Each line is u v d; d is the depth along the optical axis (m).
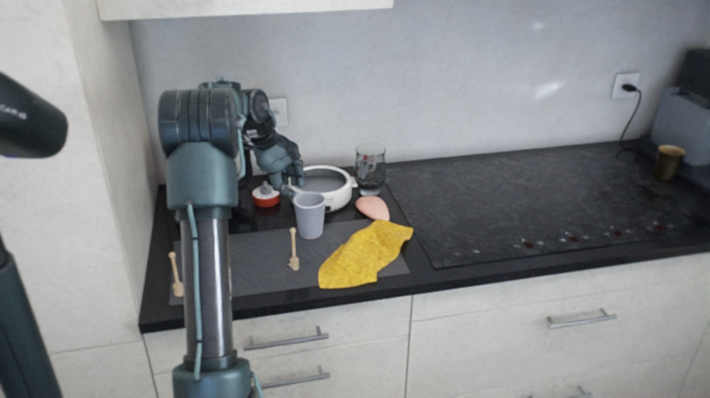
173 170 0.802
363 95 1.700
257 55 1.573
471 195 1.639
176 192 0.798
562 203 1.602
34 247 1.065
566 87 1.840
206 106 0.798
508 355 1.511
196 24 1.499
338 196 1.542
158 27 1.482
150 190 1.536
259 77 1.604
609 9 1.739
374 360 1.409
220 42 1.535
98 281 1.130
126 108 1.313
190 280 0.808
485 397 1.576
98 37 1.099
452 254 1.387
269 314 1.239
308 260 1.368
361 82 1.678
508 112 1.838
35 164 0.990
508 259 1.377
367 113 1.731
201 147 0.796
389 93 1.715
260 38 1.553
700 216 1.553
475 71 1.742
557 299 1.451
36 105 0.509
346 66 1.644
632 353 1.625
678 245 1.432
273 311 1.237
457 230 1.479
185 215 0.806
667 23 1.807
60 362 1.205
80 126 0.975
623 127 1.968
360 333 1.355
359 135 1.761
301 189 1.601
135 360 1.246
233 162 0.833
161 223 1.509
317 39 1.588
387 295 1.287
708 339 1.672
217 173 0.804
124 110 1.286
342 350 1.369
